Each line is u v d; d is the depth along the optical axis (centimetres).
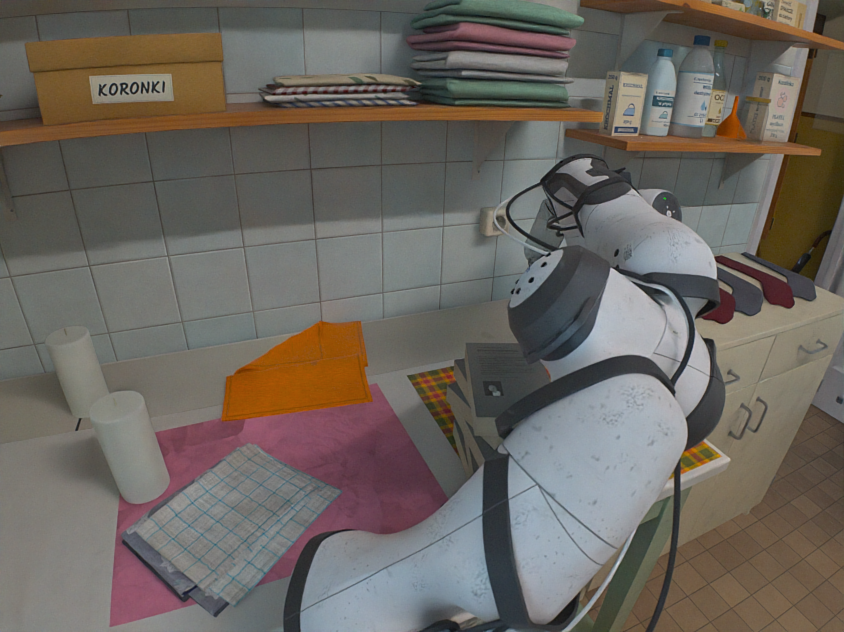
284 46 86.2
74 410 79.6
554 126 115.1
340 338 107.8
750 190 153.5
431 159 107.2
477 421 58.5
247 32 82.8
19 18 67.8
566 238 76.7
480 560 29.8
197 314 102.2
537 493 29.9
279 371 93.4
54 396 85.3
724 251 161.6
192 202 92.2
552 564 28.9
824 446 199.1
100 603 51.1
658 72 106.1
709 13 92.6
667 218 46.4
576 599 33.6
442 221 115.1
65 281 88.7
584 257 38.6
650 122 110.7
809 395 137.5
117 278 92.5
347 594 34.2
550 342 36.7
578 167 69.6
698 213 148.0
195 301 100.8
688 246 41.5
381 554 34.9
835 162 216.1
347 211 105.2
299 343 104.0
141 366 95.8
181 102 65.8
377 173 104.0
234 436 78.8
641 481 29.4
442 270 121.1
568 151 119.7
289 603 36.8
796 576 142.1
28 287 86.3
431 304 124.3
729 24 103.5
